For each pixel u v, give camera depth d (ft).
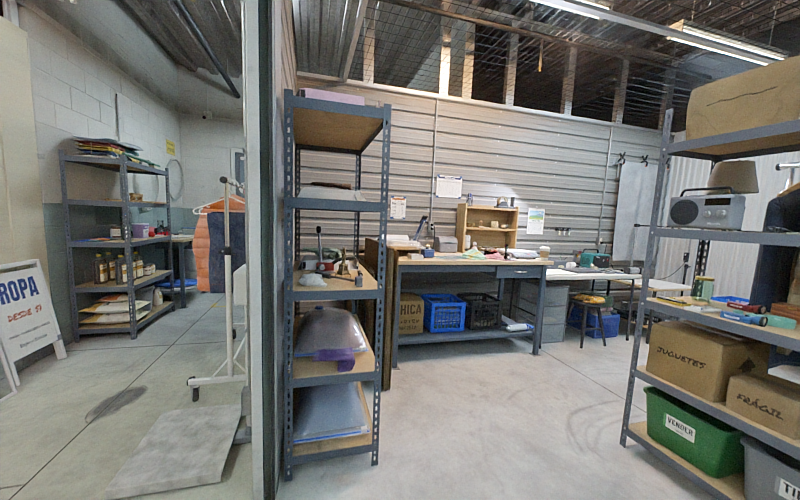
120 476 4.540
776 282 5.299
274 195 4.085
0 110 7.076
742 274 11.274
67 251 8.943
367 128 5.481
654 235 5.431
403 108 10.133
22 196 7.633
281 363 5.109
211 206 6.811
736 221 4.564
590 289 13.292
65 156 8.664
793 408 3.955
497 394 7.535
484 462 5.401
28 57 7.785
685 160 13.053
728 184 5.034
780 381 4.435
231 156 17.388
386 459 5.369
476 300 11.785
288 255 4.423
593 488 4.969
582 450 5.795
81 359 8.304
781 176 10.389
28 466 4.900
